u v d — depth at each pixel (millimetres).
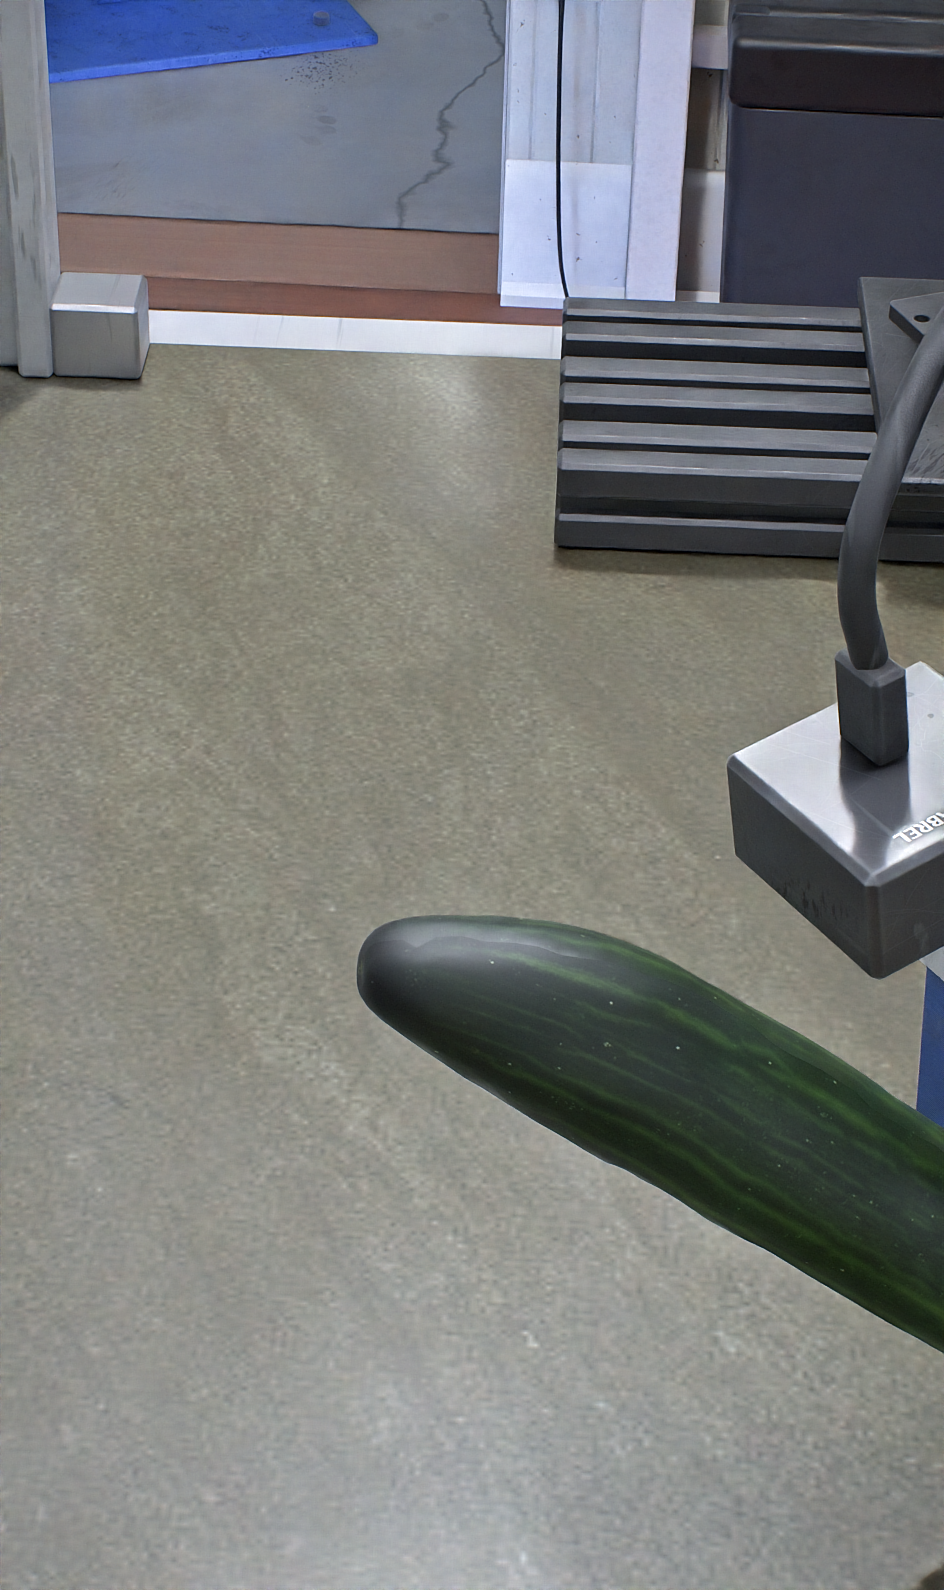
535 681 893
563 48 2761
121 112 3230
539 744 867
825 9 2562
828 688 894
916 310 1003
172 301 2876
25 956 783
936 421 952
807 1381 670
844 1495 644
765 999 777
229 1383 665
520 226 2850
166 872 814
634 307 1023
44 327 1024
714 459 941
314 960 785
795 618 925
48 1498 637
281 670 894
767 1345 679
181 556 945
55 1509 635
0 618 913
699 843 831
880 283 1030
